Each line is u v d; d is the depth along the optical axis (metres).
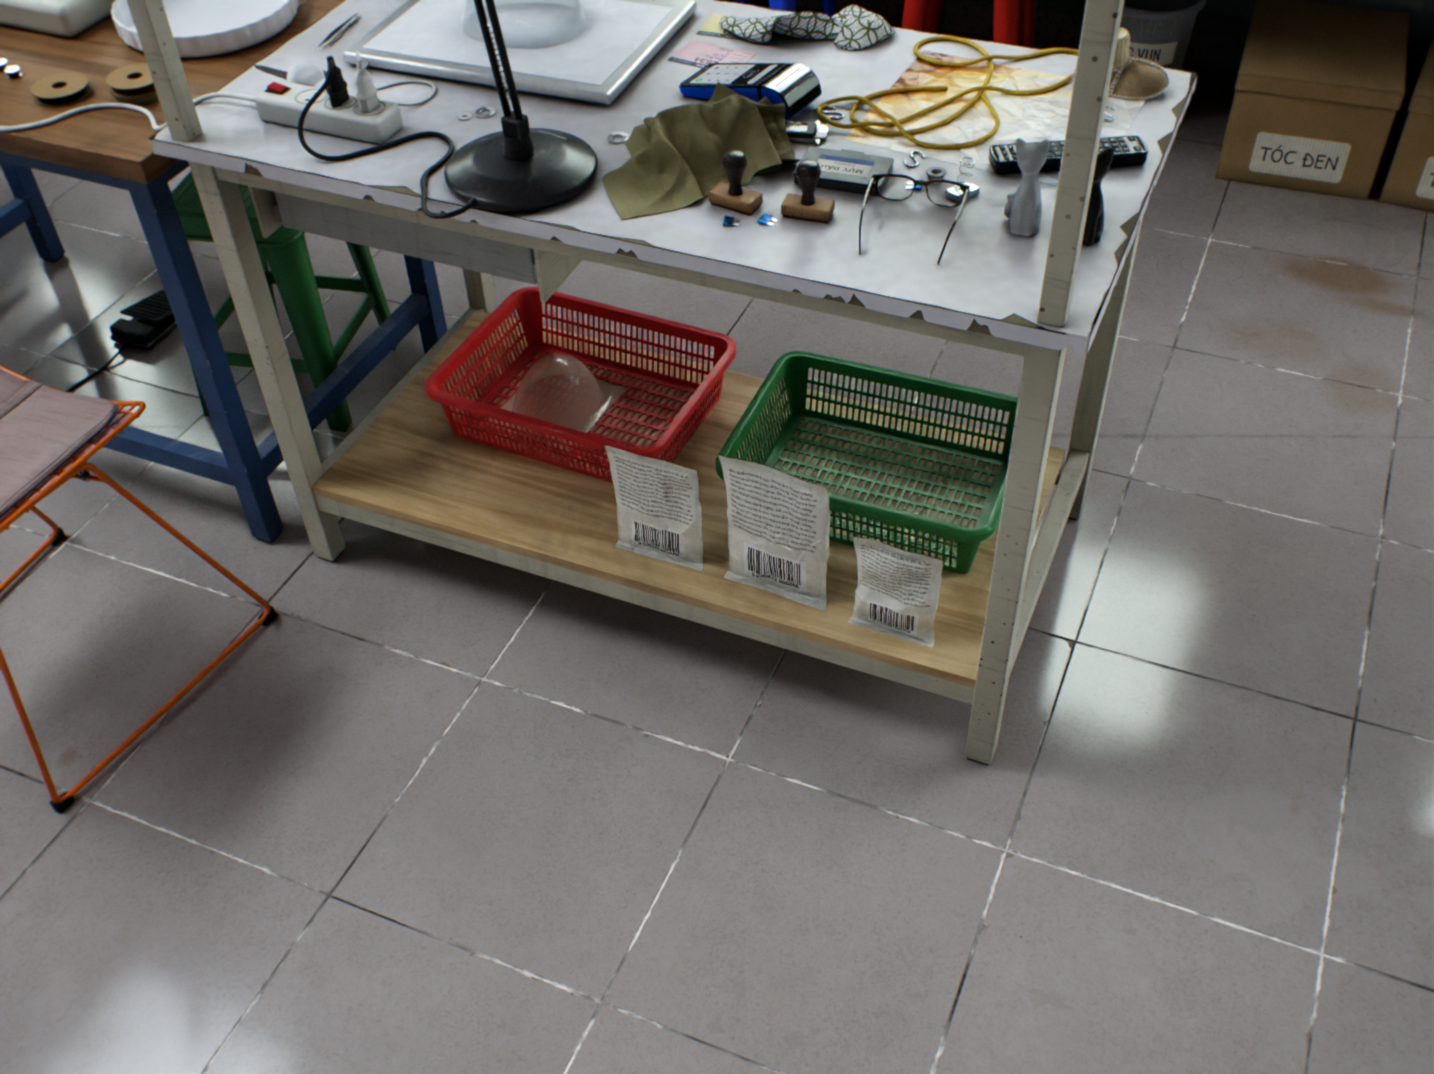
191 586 2.417
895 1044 1.794
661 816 2.052
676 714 2.187
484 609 2.359
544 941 1.912
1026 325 1.538
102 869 2.014
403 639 2.316
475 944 1.911
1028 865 1.976
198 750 2.163
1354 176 3.169
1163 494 2.516
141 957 1.912
